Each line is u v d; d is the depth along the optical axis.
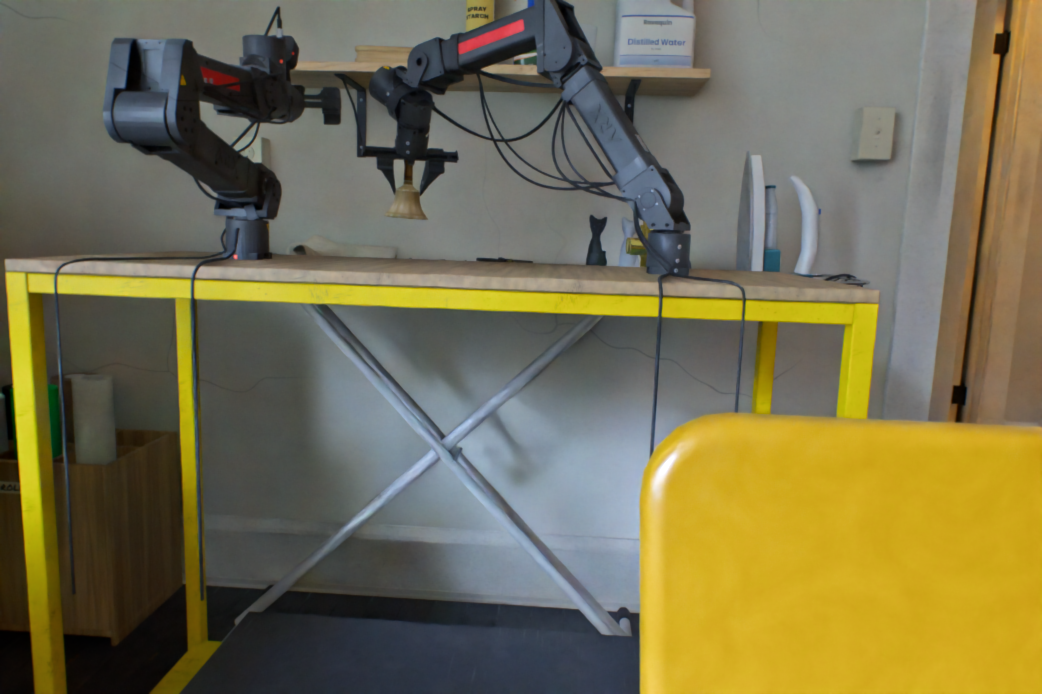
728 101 1.698
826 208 1.717
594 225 1.589
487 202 1.768
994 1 3.170
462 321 1.813
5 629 1.653
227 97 0.925
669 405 1.808
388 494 1.611
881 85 1.671
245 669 1.156
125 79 0.820
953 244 3.442
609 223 1.755
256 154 1.739
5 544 1.623
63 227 1.847
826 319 0.852
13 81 1.803
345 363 1.848
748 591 0.379
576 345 1.803
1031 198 3.099
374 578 1.908
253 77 1.026
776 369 1.778
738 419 0.383
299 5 1.731
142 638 1.674
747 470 0.377
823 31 1.663
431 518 1.892
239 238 1.065
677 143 1.719
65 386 1.732
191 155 0.876
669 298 0.860
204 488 1.922
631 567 1.857
